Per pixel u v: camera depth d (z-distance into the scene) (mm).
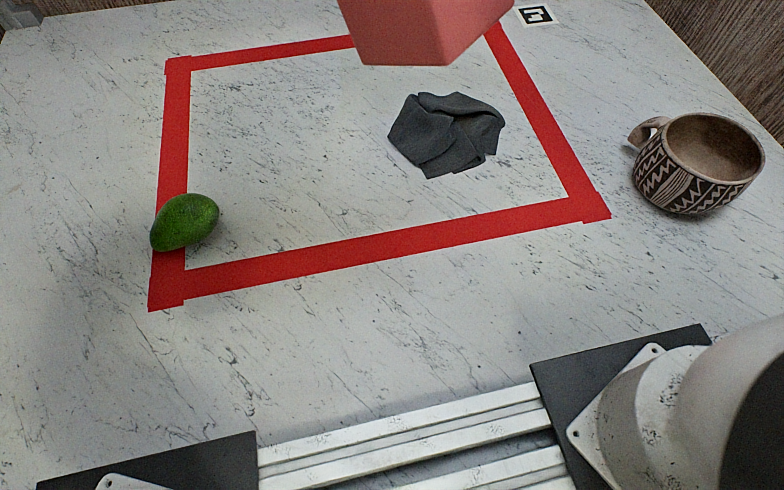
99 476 341
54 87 656
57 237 514
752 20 585
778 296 467
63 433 401
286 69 674
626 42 702
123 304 468
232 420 406
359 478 380
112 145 592
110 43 712
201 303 468
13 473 384
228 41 712
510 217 523
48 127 611
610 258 493
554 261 491
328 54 692
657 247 500
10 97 645
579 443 346
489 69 669
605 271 484
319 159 575
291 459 353
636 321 453
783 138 576
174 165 571
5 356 439
